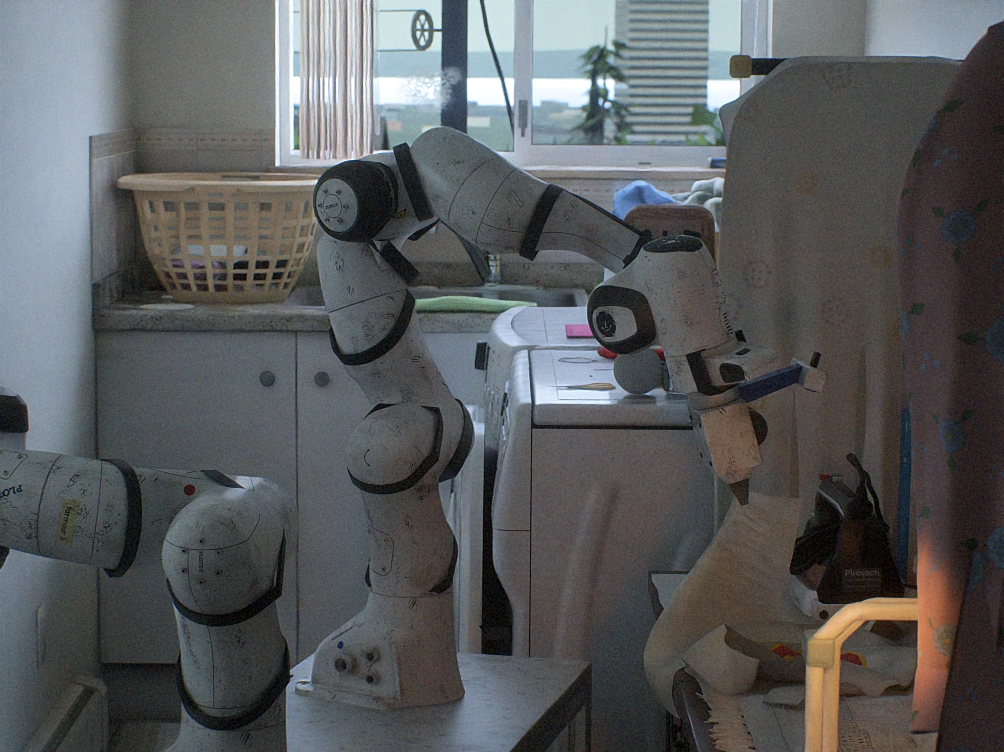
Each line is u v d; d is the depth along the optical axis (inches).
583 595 146.26
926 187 74.87
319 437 215.45
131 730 215.69
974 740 76.30
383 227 125.08
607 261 124.08
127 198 231.02
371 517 128.72
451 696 129.81
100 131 217.21
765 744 103.94
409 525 127.87
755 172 141.62
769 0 236.78
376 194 123.96
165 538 100.16
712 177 235.40
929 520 76.75
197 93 235.57
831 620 84.64
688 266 116.07
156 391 215.00
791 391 142.52
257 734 103.33
